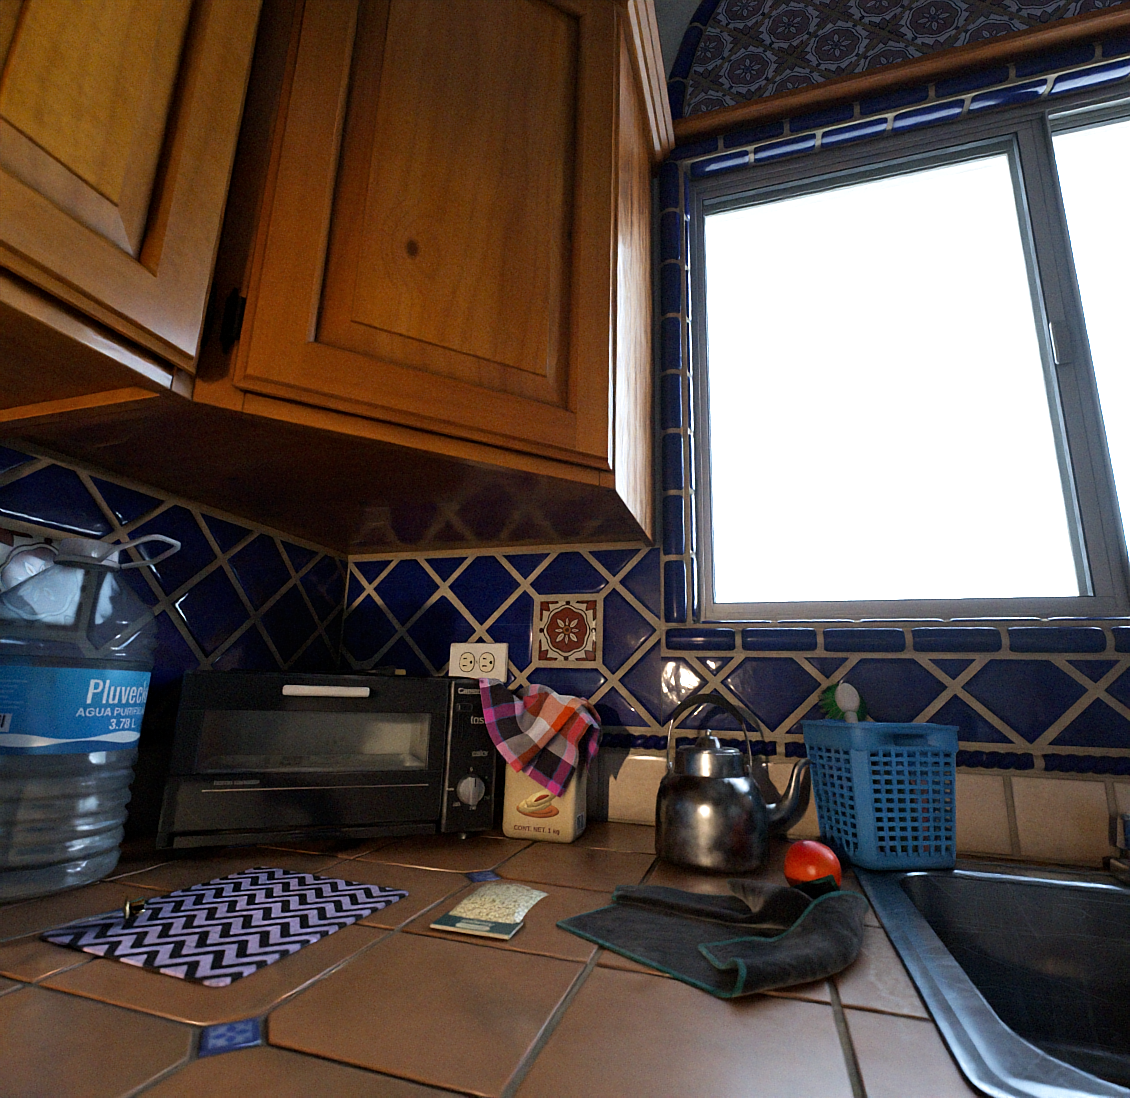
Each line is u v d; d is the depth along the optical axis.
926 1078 0.321
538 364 0.708
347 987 0.399
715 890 0.626
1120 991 0.626
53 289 0.430
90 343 0.466
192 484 0.820
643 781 0.953
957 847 0.811
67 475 0.725
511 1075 0.313
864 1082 0.316
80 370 0.527
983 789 0.816
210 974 0.407
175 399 0.547
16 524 0.675
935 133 1.098
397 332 0.633
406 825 0.764
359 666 1.160
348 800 0.742
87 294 0.447
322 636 1.142
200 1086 0.296
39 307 0.433
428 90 0.708
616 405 0.777
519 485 0.786
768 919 0.510
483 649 1.077
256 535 1.001
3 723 0.544
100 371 0.528
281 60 0.651
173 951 0.440
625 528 0.973
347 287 0.622
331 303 0.615
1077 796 0.784
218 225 0.561
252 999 0.381
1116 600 0.868
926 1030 0.368
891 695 0.874
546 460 0.712
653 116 1.097
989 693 0.838
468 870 0.670
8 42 0.407
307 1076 0.306
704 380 1.136
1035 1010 0.640
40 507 0.696
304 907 0.535
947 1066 0.332
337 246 0.629
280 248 0.591
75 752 0.568
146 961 0.423
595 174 0.805
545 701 0.832
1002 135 1.069
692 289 1.179
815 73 1.140
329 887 0.591
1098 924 0.646
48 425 0.611
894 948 0.484
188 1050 0.326
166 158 0.518
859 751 0.717
